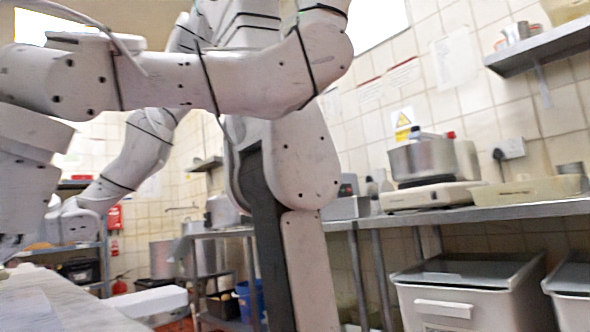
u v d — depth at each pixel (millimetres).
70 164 3558
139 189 4003
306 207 542
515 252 1358
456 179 1262
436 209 1314
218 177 3502
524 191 909
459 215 993
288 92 413
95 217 751
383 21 2072
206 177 3672
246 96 422
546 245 1342
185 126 4202
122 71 394
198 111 3913
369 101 2032
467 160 1350
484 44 1538
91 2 2614
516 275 938
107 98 378
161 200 4162
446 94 1672
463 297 973
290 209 590
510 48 1216
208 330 2802
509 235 1445
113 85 395
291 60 415
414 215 1105
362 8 2200
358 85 2100
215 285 3256
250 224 2072
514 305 904
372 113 2017
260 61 416
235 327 2061
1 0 289
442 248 1614
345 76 2187
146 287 3146
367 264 2024
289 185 525
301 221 590
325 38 427
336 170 595
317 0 454
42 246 2948
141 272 3826
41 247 2941
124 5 2699
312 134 578
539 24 1262
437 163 1195
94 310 387
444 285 1415
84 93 349
